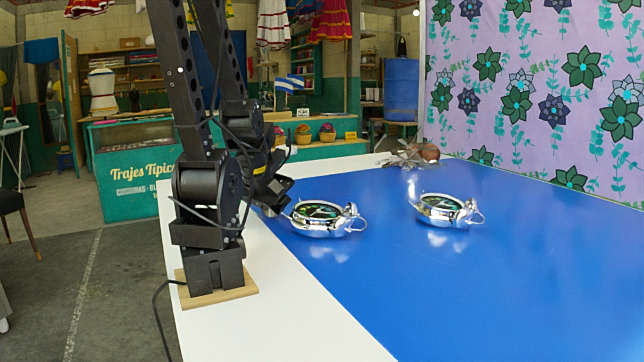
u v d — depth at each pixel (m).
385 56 7.106
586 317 0.398
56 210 3.057
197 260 0.464
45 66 4.383
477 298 0.472
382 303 0.475
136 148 2.747
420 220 0.767
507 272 0.535
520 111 1.121
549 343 0.363
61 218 2.849
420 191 0.972
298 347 0.395
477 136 1.320
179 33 0.369
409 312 0.452
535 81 1.042
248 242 0.676
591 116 0.886
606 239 0.622
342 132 3.314
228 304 0.478
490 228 0.712
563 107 0.970
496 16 1.122
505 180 1.076
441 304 0.465
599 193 0.902
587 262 0.541
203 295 0.481
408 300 0.479
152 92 5.335
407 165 1.279
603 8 0.772
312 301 0.488
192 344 0.392
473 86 1.291
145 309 1.651
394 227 0.733
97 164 2.605
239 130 0.630
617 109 0.812
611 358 0.317
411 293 0.496
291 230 0.725
